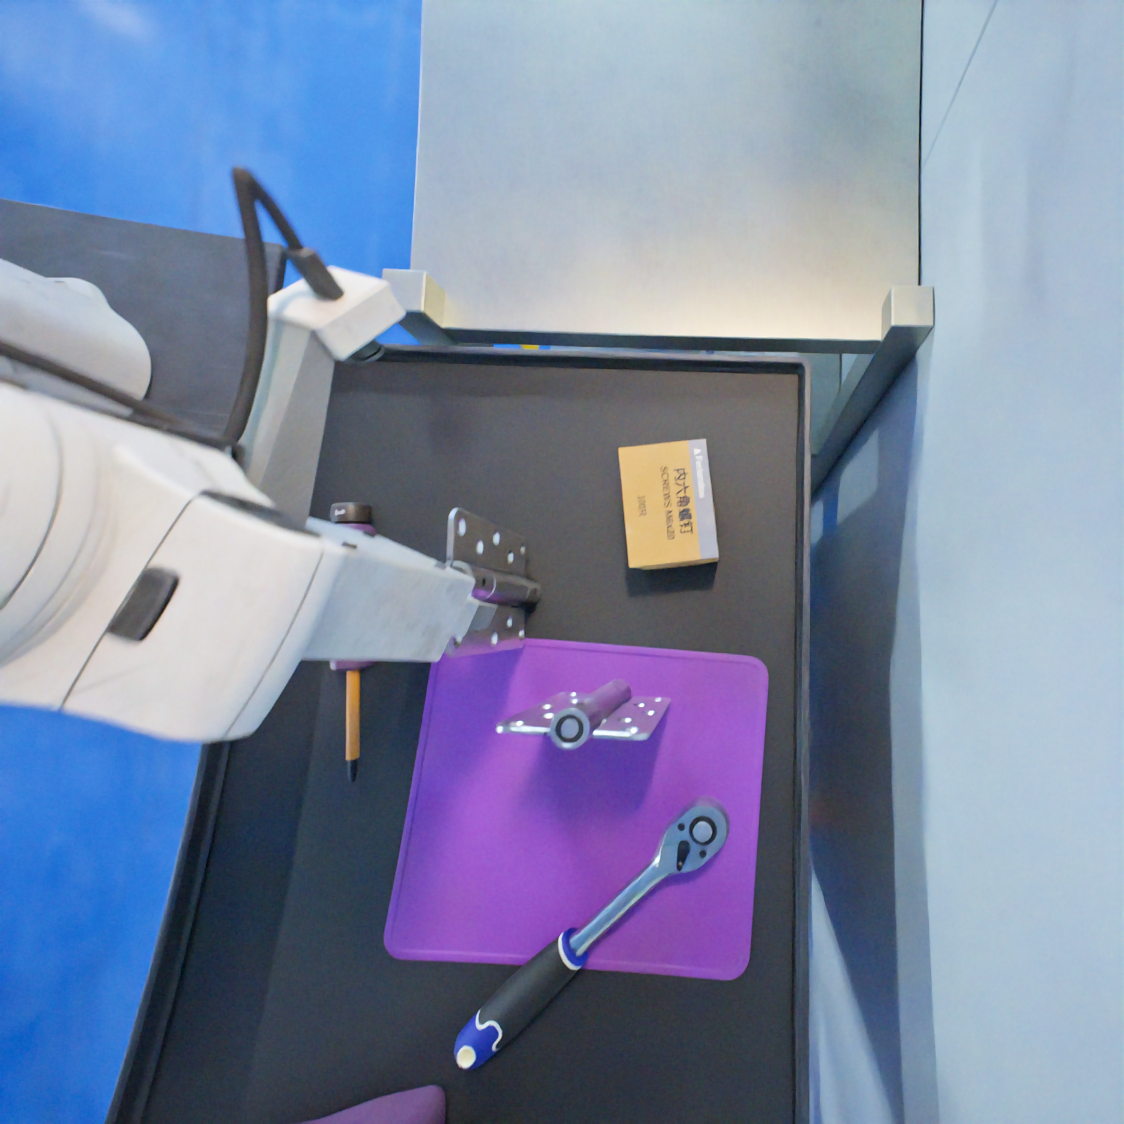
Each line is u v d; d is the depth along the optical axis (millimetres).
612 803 458
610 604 479
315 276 227
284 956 447
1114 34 265
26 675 171
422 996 443
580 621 478
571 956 417
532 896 450
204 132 1552
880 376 566
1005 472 340
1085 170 277
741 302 502
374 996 443
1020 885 317
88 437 180
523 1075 437
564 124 522
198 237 651
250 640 173
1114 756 242
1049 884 289
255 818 459
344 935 448
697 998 442
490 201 513
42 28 1578
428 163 517
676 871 421
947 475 431
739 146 520
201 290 644
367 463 494
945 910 421
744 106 525
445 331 503
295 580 178
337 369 505
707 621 478
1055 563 286
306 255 222
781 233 510
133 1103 435
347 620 252
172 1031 442
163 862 1332
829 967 869
